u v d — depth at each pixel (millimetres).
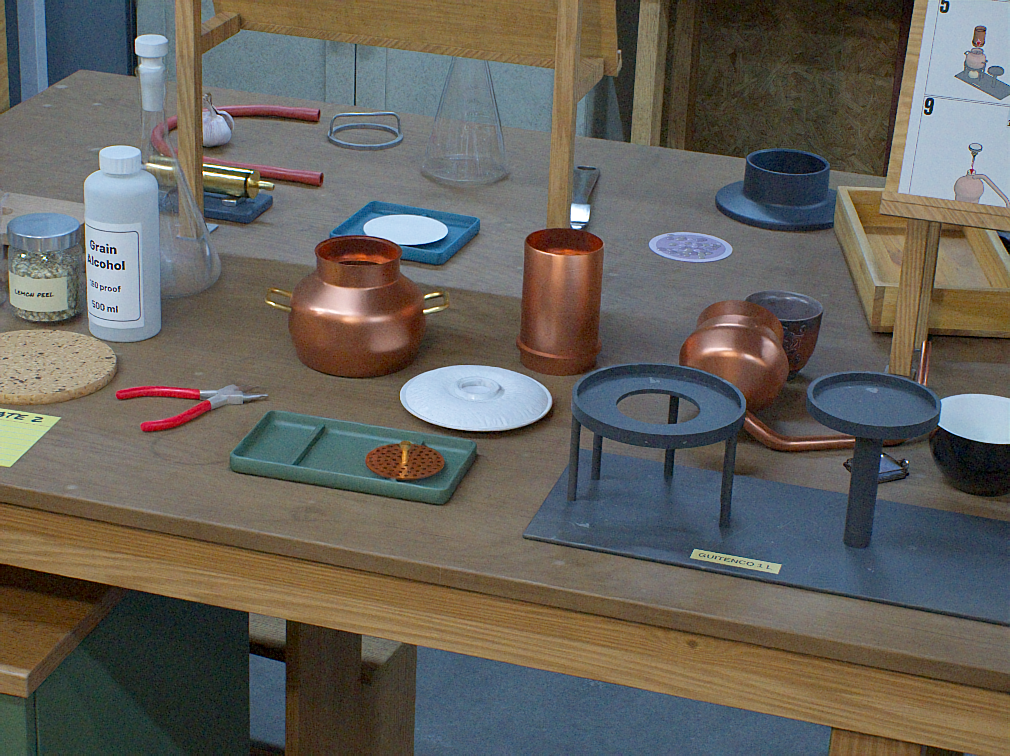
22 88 4178
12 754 1994
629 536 1785
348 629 1799
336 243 2092
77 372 2017
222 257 2321
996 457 1850
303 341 2051
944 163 1918
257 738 3086
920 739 1684
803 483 1897
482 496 1849
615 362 2115
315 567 1785
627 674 1738
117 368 2053
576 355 2073
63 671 2031
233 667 2456
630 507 1831
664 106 4756
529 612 1742
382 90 4298
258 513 1804
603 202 2529
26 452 1887
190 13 2260
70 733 2067
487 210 2488
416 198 2514
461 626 1766
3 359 2036
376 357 2042
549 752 3085
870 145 4656
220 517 1795
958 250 2403
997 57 1906
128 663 2172
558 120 2187
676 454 1938
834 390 1768
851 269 2335
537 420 1969
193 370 2056
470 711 3172
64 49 4504
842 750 1724
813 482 1899
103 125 2707
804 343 2062
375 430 1928
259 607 1816
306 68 4335
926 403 1753
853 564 1758
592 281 2053
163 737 2290
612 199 2540
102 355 2054
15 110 2746
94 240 2071
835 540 1794
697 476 1889
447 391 1993
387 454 1885
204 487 1842
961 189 1915
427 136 2722
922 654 1647
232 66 4380
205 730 2403
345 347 2032
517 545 1773
